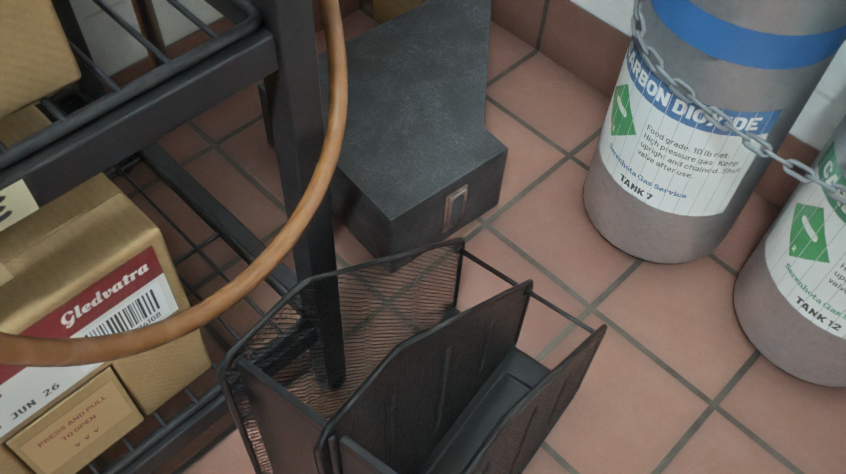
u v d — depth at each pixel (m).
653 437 0.769
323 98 0.887
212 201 0.755
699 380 0.807
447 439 0.739
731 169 0.749
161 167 0.767
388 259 0.598
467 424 0.751
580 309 0.852
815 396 0.801
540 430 0.698
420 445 0.683
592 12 0.991
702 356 0.824
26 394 0.489
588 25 1.004
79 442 0.559
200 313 0.414
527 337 0.829
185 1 0.907
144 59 0.912
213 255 0.876
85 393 0.534
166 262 0.514
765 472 0.752
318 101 0.477
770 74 0.650
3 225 0.365
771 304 0.775
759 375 0.813
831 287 0.697
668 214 0.812
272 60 0.430
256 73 0.427
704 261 0.896
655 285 0.874
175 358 0.592
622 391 0.796
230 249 0.881
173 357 0.589
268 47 0.422
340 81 0.495
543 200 0.940
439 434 0.730
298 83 0.453
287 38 0.423
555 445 0.760
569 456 0.754
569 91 1.053
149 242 0.489
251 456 0.575
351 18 1.126
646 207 0.818
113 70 0.892
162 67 0.389
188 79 0.397
